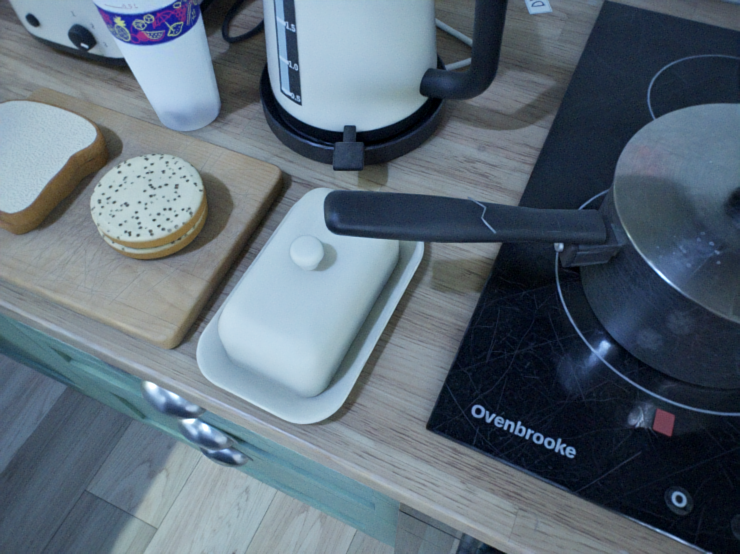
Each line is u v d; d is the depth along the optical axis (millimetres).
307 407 406
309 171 529
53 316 457
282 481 1039
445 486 387
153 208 441
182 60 488
